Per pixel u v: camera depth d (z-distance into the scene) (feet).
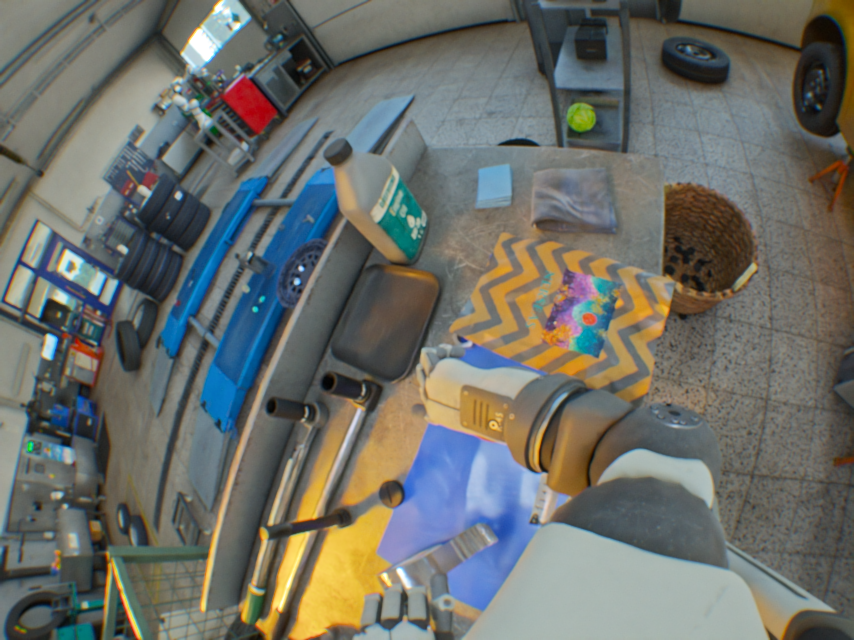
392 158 1.855
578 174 1.542
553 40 5.484
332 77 12.908
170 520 4.916
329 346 1.684
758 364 2.692
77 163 10.247
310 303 1.530
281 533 0.845
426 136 7.092
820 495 1.448
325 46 12.458
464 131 6.652
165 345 7.514
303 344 1.528
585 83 3.657
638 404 0.970
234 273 7.854
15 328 7.274
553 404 0.515
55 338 9.848
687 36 5.794
